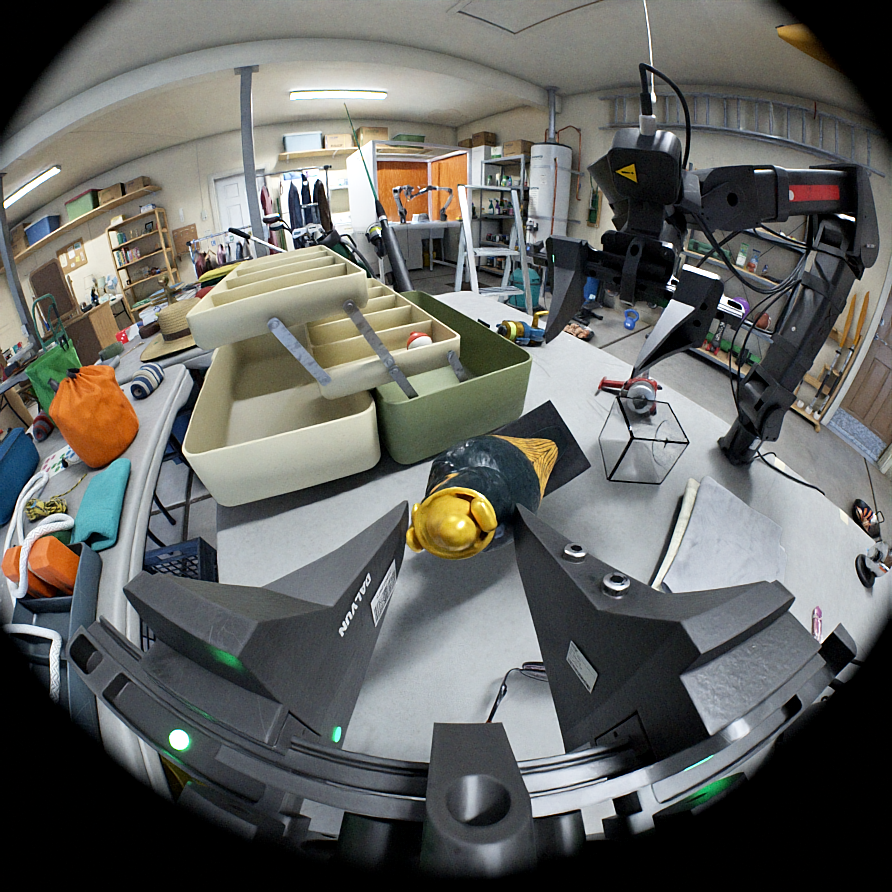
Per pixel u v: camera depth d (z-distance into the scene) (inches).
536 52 57.34
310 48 45.42
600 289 124.91
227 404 14.07
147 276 107.85
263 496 9.57
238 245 78.28
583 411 16.12
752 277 53.39
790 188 4.11
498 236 156.47
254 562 8.33
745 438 10.45
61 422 7.48
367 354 12.56
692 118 53.27
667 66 41.13
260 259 16.01
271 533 9.56
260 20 27.21
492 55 63.39
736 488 9.83
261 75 56.08
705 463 11.67
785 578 4.96
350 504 11.15
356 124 133.32
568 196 111.38
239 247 78.69
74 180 45.86
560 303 6.72
